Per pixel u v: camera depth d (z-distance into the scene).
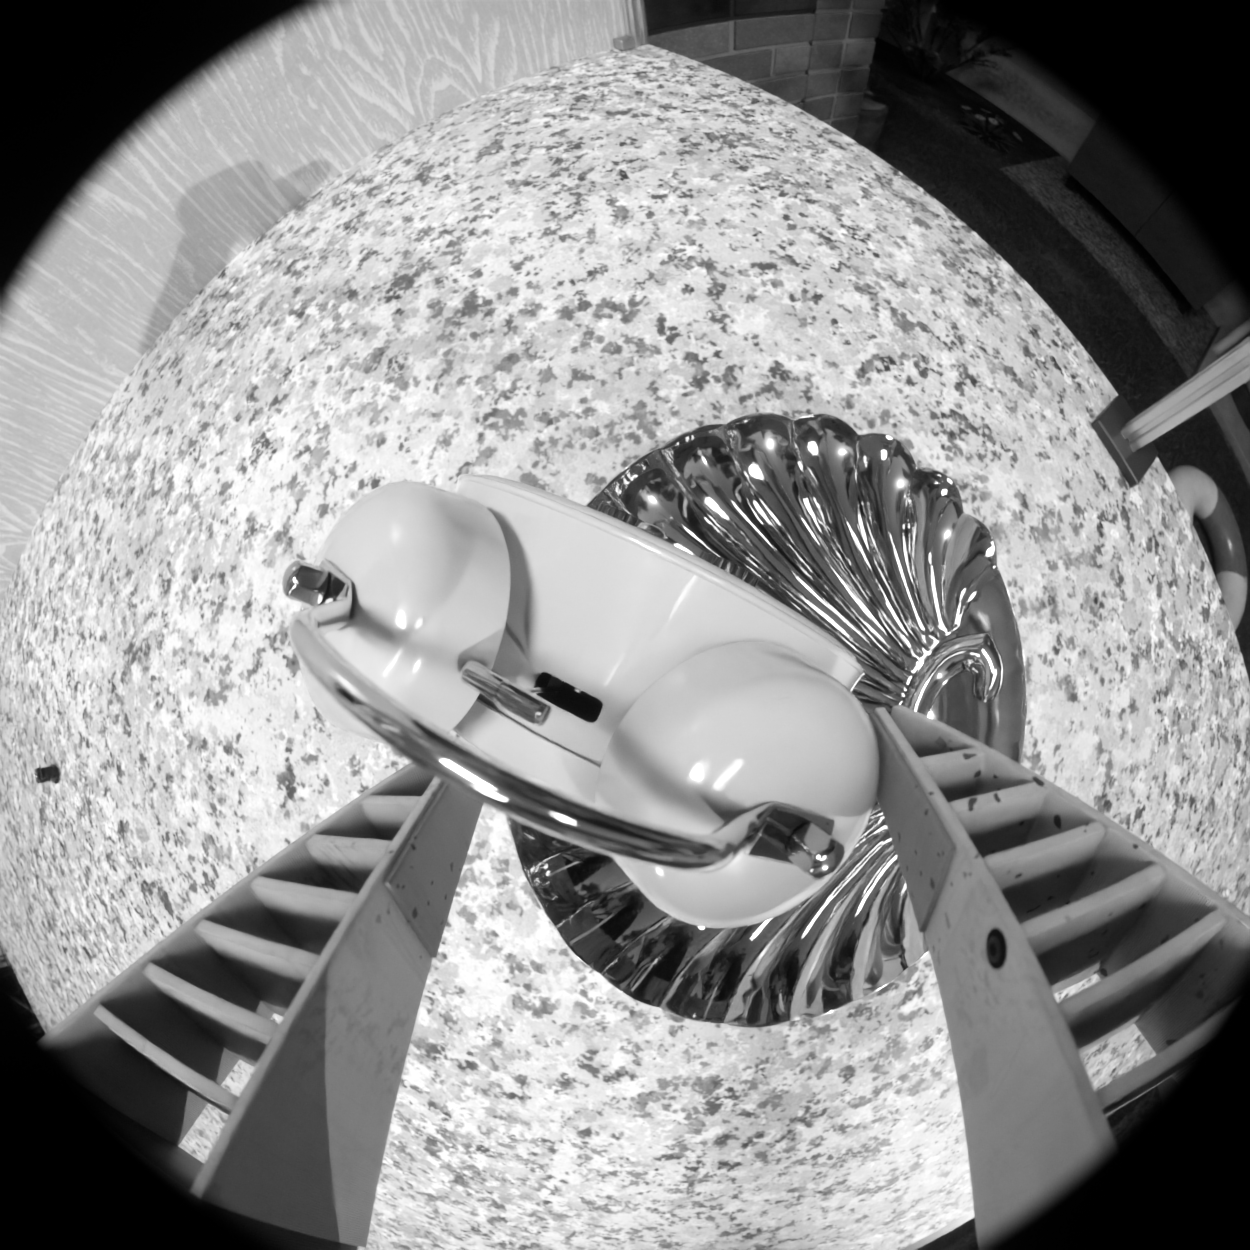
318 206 0.382
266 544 0.343
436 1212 0.282
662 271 0.332
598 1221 0.271
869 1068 0.271
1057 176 1.142
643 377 0.325
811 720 0.070
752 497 0.288
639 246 0.336
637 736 0.075
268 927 0.062
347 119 0.320
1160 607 0.276
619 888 0.278
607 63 0.372
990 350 0.305
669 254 0.333
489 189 0.357
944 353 0.308
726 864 0.052
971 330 0.308
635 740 0.075
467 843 0.088
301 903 0.060
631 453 0.322
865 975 0.241
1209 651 0.264
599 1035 0.292
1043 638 0.287
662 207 0.338
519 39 0.317
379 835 0.083
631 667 0.091
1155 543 0.279
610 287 0.334
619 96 0.361
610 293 0.334
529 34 0.314
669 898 0.072
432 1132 0.293
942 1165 0.246
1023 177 1.155
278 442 0.350
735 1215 0.261
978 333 0.307
